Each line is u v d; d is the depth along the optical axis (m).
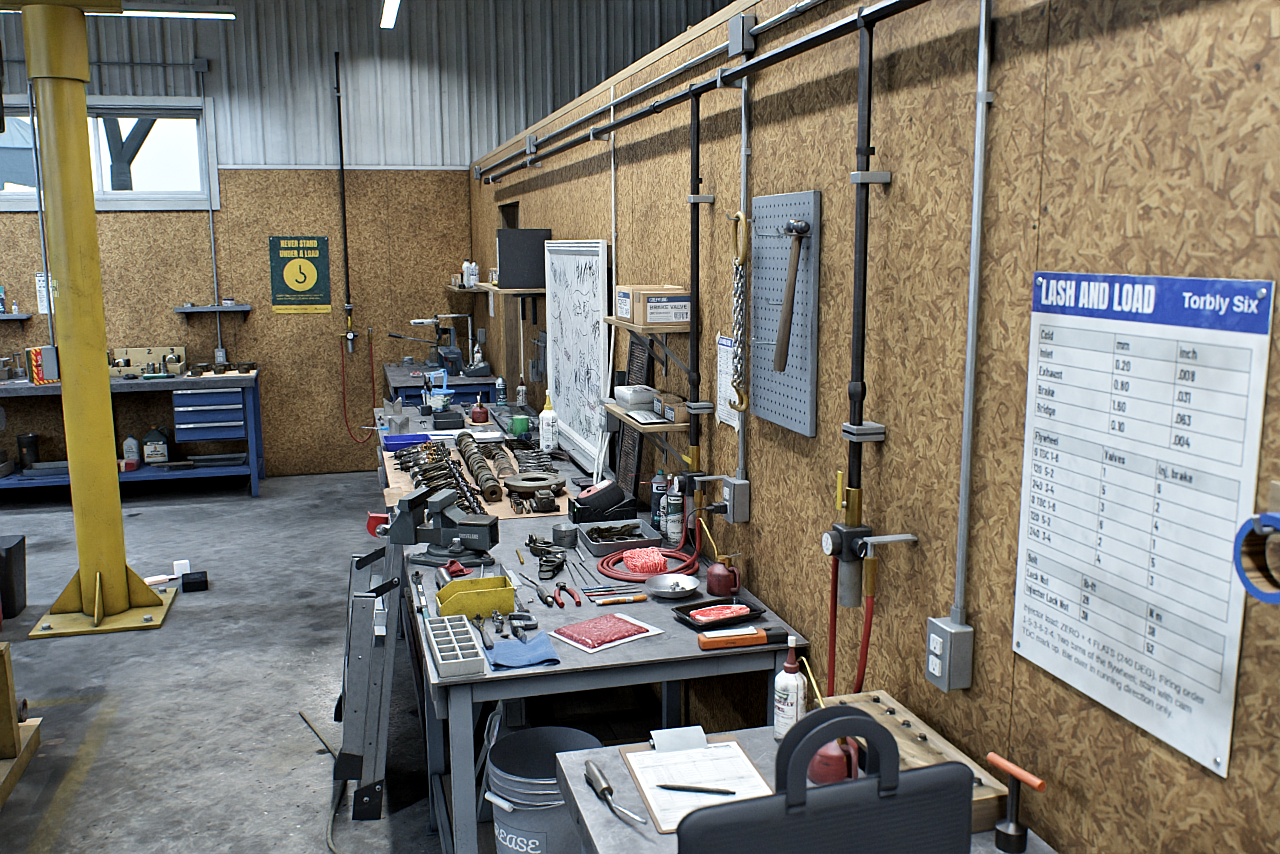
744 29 2.723
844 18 2.129
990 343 1.815
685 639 2.628
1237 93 1.283
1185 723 1.414
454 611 2.761
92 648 5.042
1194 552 1.386
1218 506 1.343
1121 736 1.544
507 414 5.855
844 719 1.288
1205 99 1.332
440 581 3.000
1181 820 1.434
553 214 5.438
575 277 4.775
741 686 3.099
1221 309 1.322
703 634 2.577
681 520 3.426
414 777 3.810
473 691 2.436
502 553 3.370
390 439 5.206
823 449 2.481
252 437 7.987
